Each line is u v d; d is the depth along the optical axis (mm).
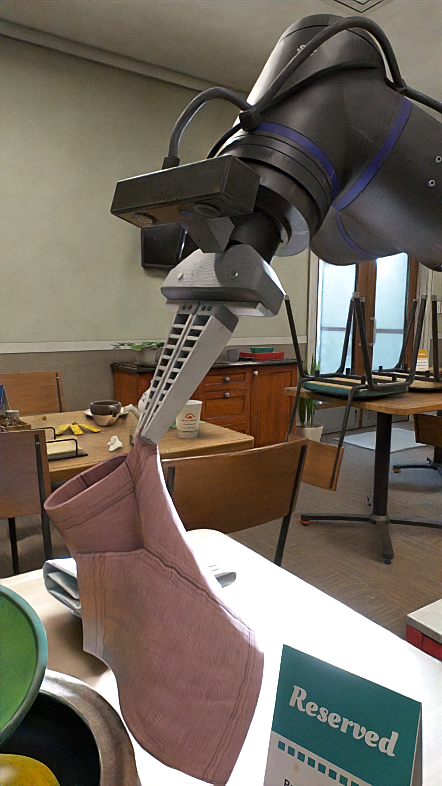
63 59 3239
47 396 2533
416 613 833
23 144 3171
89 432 1751
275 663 600
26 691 368
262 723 512
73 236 3406
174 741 361
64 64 3246
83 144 3369
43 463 1270
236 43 3238
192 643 370
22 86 3129
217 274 393
